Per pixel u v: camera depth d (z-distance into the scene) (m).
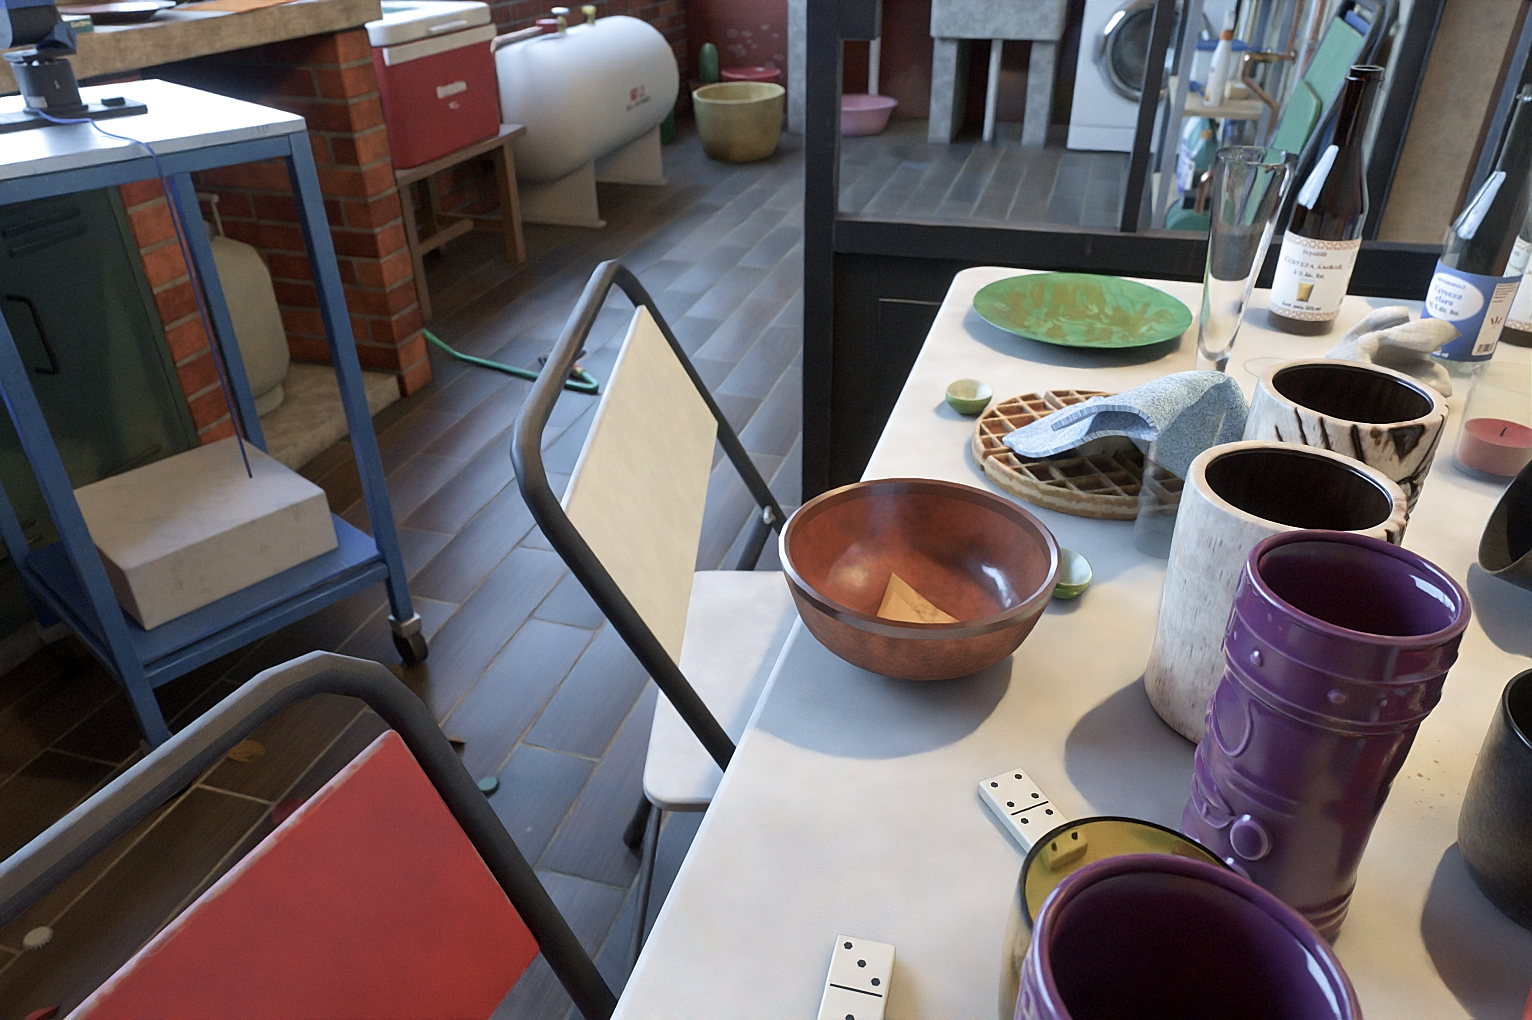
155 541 1.491
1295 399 0.621
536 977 1.260
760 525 1.161
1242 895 0.263
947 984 0.416
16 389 1.198
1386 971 0.420
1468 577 0.652
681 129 5.453
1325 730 0.370
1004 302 1.033
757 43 5.686
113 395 1.849
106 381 1.831
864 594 0.620
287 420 2.421
